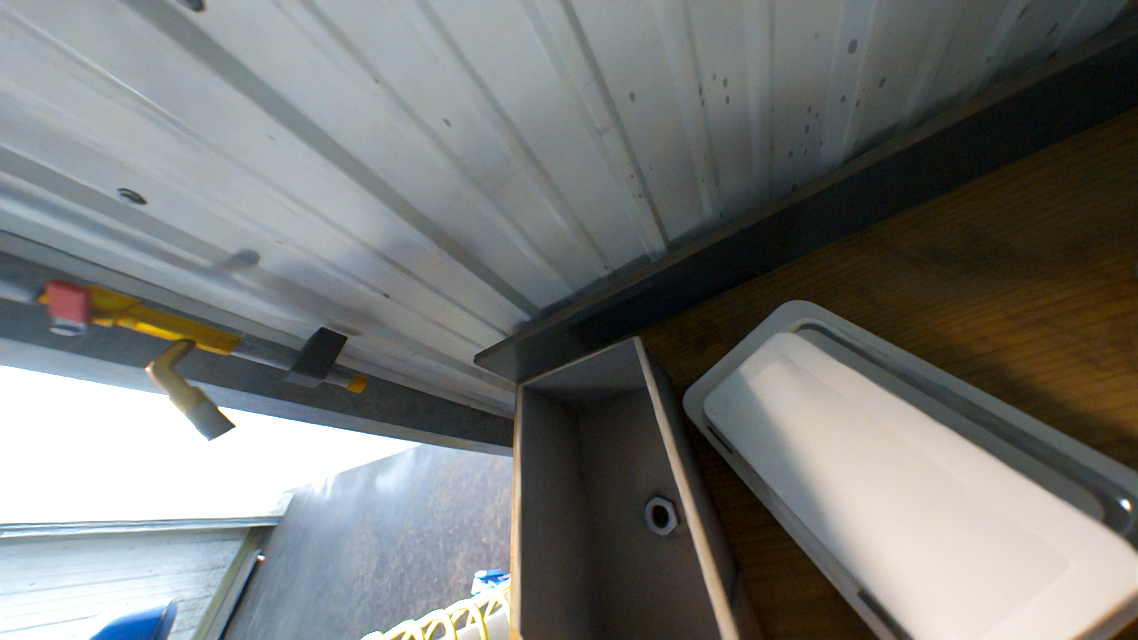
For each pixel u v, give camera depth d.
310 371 0.316
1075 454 0.127
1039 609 0.095
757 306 0.297
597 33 0.176
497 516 1.233
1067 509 0.102
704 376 0.264
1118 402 0.135
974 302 0.194
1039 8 0.180
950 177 0.228
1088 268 0.166
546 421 0.282
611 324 0.354
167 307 0.284
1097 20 0.179
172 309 0.287
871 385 0.161
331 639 1.369
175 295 0.293
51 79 0.148
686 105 0.216
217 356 0.306
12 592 1.572
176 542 2.236
